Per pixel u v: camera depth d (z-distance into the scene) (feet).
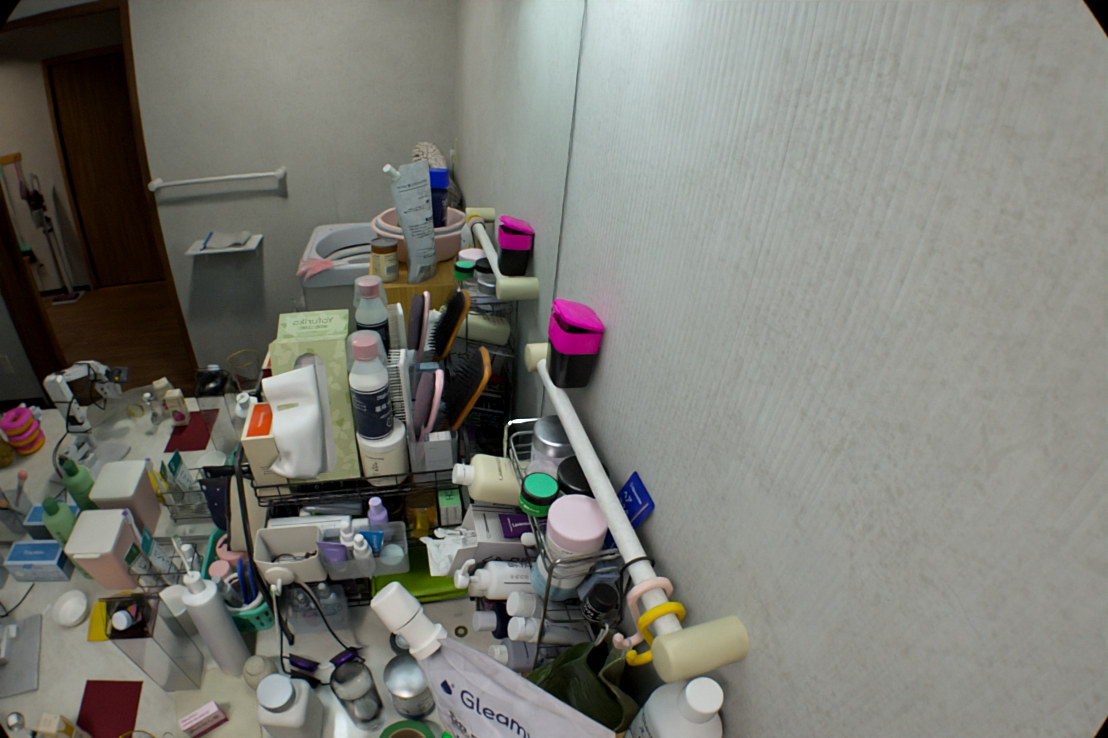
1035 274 0.551
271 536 2.364
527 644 2.329
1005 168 0.568
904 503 0.810
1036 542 0.559
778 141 1.047
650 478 1.847
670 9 1.375
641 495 1.877
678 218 1.512
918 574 0.773
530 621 2.104
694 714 1.175
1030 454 0.576
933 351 0.741
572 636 2.177
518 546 2.297
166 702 2.184
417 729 2.248
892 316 0.819
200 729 2.051
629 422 1.994
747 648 1.281
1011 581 0.594
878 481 0.871
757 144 1.118
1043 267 0.538
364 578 2.985
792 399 1.103
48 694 1.968
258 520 2.741
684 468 1.604
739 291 1.262
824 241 0.962
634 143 1.733
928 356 0.751
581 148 2.235
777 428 1.160
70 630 2.339
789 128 1.006
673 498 1.685
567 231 2.526
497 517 2.369
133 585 2.687
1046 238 0.527
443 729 2.402
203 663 2.438
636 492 1.904
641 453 1.908
